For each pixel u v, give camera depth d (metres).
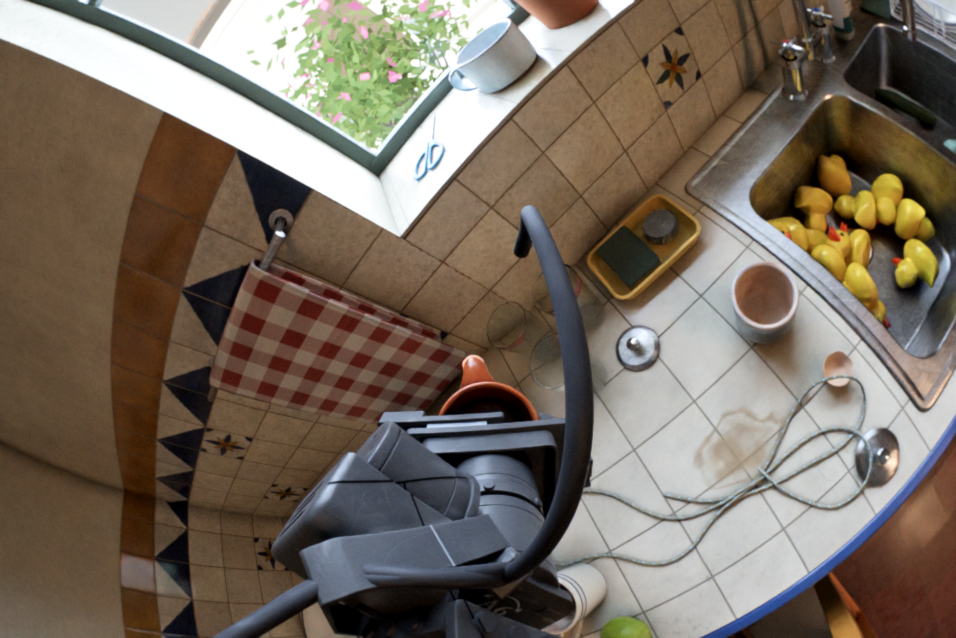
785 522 0.266
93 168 0.189
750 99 0.430
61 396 0.306
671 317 0.457
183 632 0.398
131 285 0.301
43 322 0.229
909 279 0.278
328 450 0.714
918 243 0.253
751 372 0.358
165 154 0.238
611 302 0.532
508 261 0.542
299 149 0.411
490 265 0.535
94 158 0.183
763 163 0.399
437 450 0.198
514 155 0.420
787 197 0.454
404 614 0.096
